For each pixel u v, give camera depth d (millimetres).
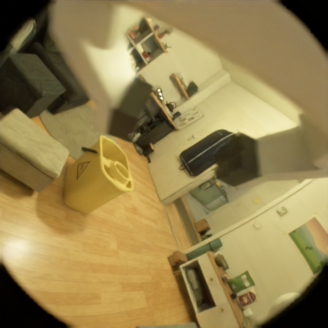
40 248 822
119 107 50
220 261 1669
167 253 2005
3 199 786
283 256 1657
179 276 1905
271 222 1901
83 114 2194
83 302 829
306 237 1625
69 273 878
